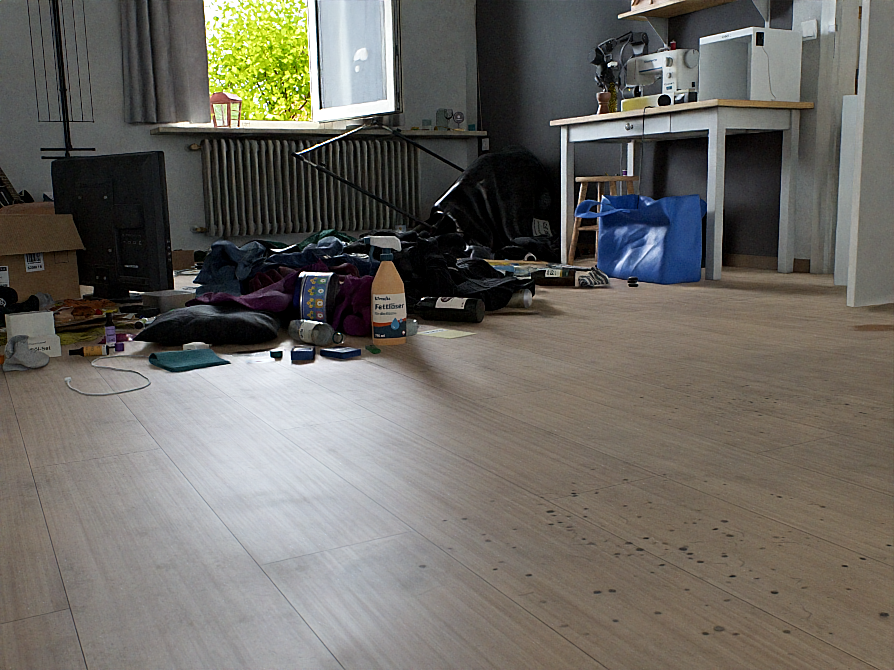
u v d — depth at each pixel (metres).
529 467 1.292
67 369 2.104
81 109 5.199
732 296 3.185
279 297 2.615
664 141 4.676
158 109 5.302
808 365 1.964
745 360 2.035
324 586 0.918
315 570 0.957
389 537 1.043
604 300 3.152
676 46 4.534
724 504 1.126
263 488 1.226
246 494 1.203
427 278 2.894
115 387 1.895
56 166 3.596
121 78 5.282
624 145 4.956
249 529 1.078
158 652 0.792
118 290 3.446
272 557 0.993
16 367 2.112
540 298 3.248
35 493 1.226
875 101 2.709
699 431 1.461
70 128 5.184
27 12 5.000
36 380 1.985
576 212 3.707
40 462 1.369
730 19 4.209
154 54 5.243
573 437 1.442
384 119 5.950
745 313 2.765
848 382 1.791
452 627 0.826
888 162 2.772
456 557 0.983
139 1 5.193
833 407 1.596
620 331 2.476
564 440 1.426
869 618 0.826
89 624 0.847
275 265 3.517
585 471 1.269
